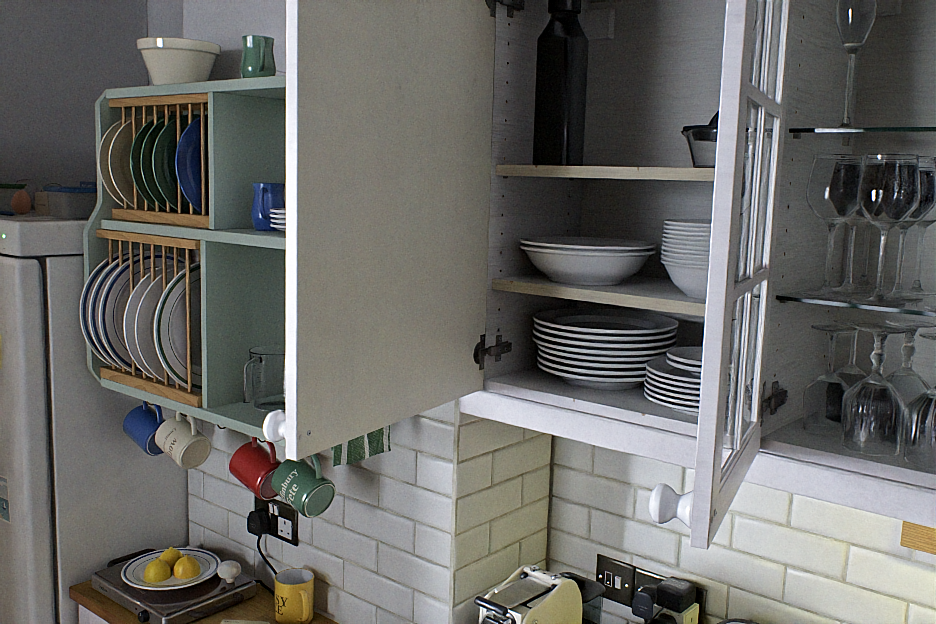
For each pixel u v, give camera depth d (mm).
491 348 1577
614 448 1418
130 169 1921
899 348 1415
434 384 1442
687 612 1634
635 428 1390
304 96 1107
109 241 1919
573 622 1525
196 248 1708
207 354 1734
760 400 1228
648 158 1664
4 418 1962
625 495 1767
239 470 1756
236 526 2103
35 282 1890
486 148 1514
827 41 1298
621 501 1774
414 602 1745
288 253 1131
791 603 1571
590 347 1503
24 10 2426
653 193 1664
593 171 1422
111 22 2614
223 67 1988
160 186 1786
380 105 1244
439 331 1439
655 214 1665
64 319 1946
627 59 1673
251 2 1906
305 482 1654
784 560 1572
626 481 1764
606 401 1460
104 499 2067
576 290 1463
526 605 1447
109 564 2055
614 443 1417
